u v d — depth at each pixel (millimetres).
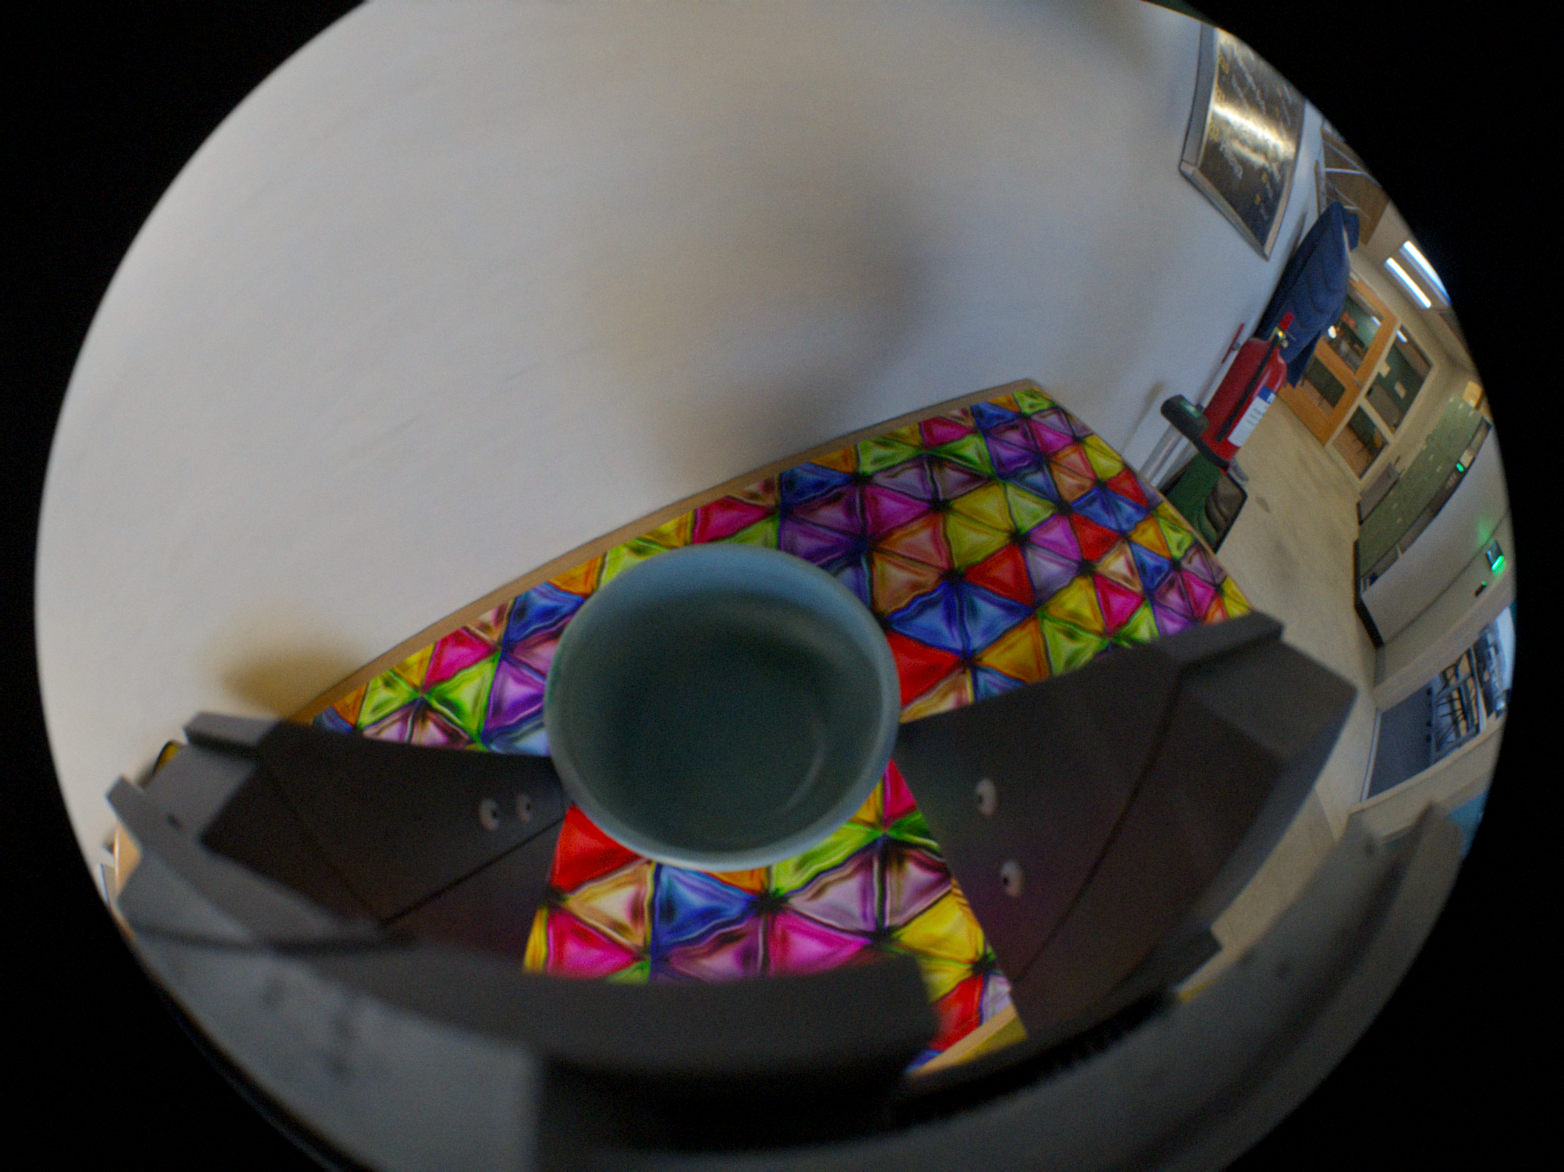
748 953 131
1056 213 178
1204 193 179
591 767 115
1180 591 211
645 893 141
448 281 94
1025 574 213
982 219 168
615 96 70
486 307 109
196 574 81
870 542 219
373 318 86
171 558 67
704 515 226
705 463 224
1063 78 87
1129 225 204
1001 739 65
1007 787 62
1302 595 1323
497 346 122
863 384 235
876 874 146
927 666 188
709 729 164
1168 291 310
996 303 228
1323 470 2093
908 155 125
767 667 174
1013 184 152
